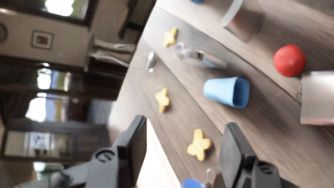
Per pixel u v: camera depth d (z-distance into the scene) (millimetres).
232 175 83
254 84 355
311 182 228
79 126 3367
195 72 512
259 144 329
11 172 2925
